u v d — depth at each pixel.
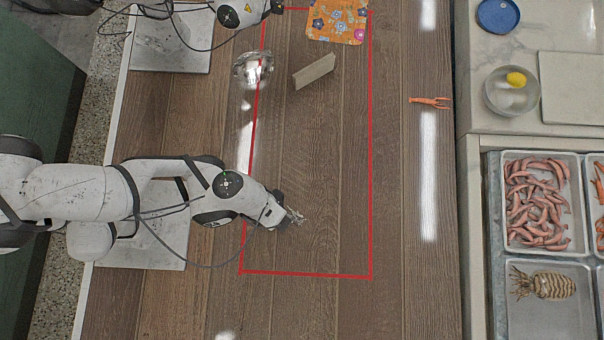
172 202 1.341
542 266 1.344
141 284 1.292
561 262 1.299
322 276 1.294
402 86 1.453
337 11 1.527
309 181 1.370
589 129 1.394
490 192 1.452
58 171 0.646
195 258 1.310
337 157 1.390
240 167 1.384
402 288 1.284
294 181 1.370
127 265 1.292
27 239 0.664
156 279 1.295
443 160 1.385
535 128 1.396
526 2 1.517
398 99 1.441
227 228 1.333
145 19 1.387
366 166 1.382
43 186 0.624
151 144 1.406
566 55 1.447
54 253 2.216
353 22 1.515
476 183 1.399
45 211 0.637
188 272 1.300
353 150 1.396
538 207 1.386
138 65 1.464
